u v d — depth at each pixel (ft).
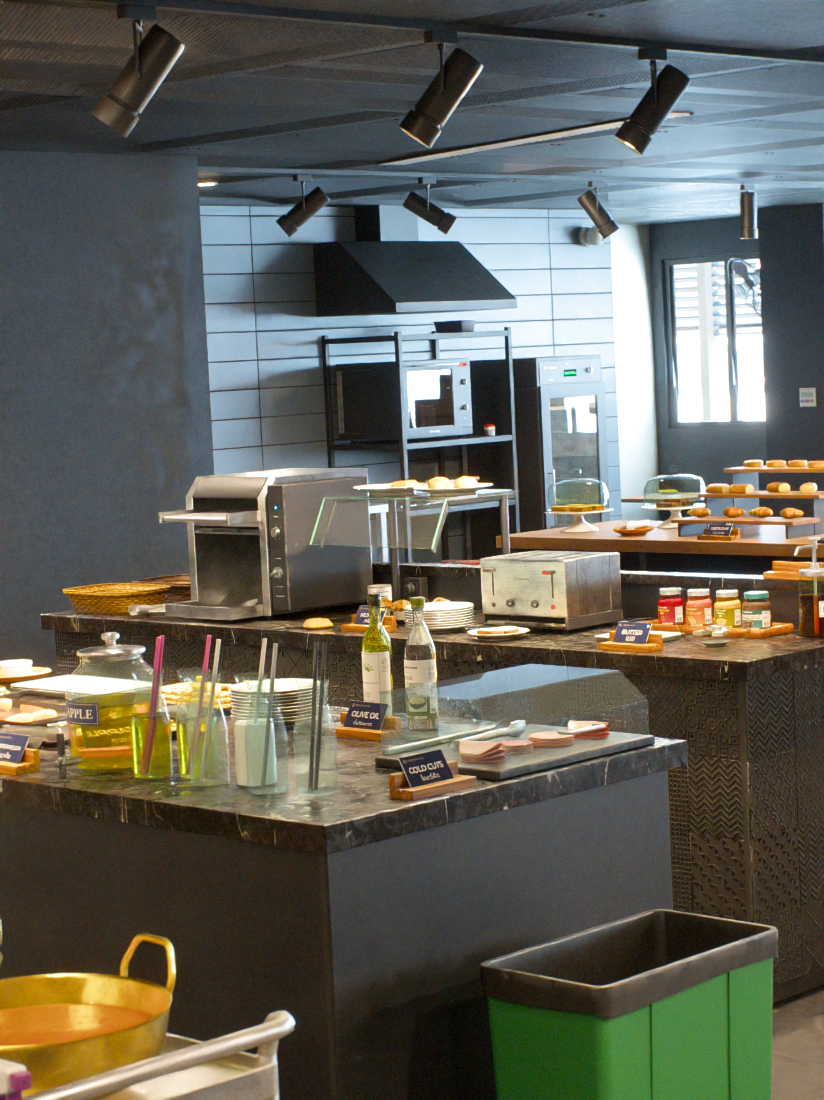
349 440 44.270
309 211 34.903
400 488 23.771
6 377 29.882
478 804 14.734
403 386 43.096
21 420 30.058
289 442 43.809
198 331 32.042
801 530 31.561
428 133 19.829
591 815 15.636
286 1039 14.381
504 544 23.555
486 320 47.411
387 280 43.309
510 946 15.117
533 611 22.523
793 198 48.831
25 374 30.084
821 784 20.831
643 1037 13.893
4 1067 7.616
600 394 46.457
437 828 14.626
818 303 51.347
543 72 25.903
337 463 44.667
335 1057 14.098
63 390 30.503
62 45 20.134
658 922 15.354
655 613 23.191
